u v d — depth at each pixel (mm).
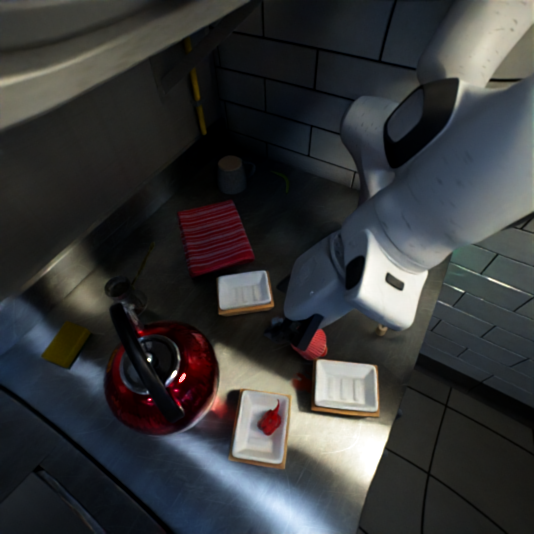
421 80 539
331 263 350
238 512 536
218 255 841
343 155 944
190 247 850
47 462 590
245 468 574
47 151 629
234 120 1062
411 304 290
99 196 783
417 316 740
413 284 296
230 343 713
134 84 734
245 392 606
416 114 283
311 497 546
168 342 580
